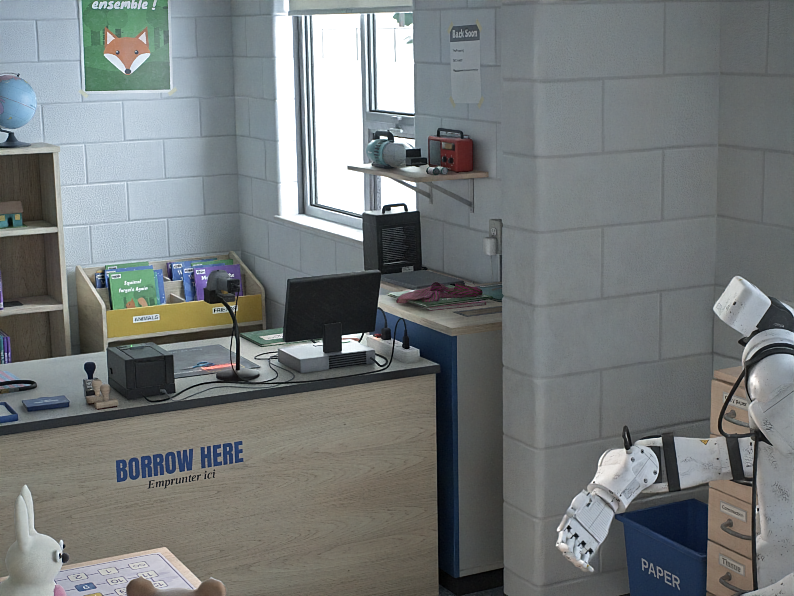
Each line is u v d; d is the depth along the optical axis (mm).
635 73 3900
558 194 3849
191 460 3936
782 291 3893
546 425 3954
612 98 3879
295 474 4089
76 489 3800
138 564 2291
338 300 4183
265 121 7054
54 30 6924
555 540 4032
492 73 5112
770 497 2251
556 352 3930
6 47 6835
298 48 6920
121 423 3828
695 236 4084
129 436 3844
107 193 7172
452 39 5335
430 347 4388
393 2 5886
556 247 3874
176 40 7206
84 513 3821
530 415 3967
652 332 4069
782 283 3890
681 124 3998
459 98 5331
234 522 4026
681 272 4082
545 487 3986
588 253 3925
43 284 7071
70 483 3790
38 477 3748
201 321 7007
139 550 3910
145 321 6876
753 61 3900
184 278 7145
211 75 7319
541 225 3843
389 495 4242
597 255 3940
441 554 4467
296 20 6892
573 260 3906
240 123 7358
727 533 3480
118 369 3941
